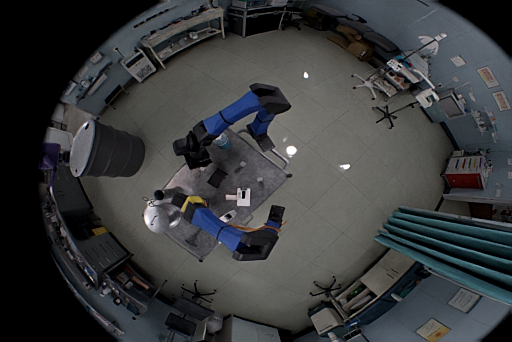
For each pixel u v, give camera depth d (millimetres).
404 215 1484
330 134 1774
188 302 975
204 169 709
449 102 1583
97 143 492
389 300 1338
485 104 1060
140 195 1266
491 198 1305
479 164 1505
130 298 552
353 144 1850
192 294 1410
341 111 1801
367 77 1907
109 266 646
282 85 1611
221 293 1519
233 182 748
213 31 999
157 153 1312
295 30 1574
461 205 2766
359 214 1907
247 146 756
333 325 1240
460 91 1341
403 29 890
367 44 1617
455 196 2105
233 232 365
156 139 1293
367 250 1983
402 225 1428
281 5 745
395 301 1376
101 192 1037
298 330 1822
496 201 1199
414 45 1134
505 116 785
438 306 883
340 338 1302
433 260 852
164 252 1345
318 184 1761
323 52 1716
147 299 936
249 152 760
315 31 1663
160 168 1334
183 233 686
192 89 1345
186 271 1414
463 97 1345
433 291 1168
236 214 757
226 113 365
